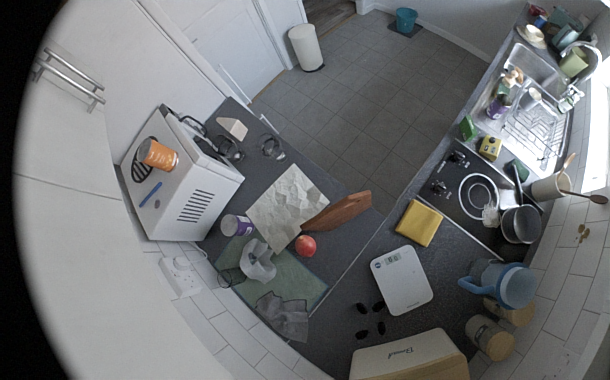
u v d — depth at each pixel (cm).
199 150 49.1
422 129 176.3
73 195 9.2
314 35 158.2
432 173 70.2
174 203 44.0
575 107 80.3
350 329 57.4
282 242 64.9
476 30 176.7
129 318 8.5
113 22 22.4
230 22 112.9
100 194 13.5
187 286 41.6
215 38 111.8
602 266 32.0
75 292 5.2
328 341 56.2
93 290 6.9
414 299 58.1
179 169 44.8
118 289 9.4
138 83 41.5
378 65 197.3
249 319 54.3
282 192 69.5
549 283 47.3
